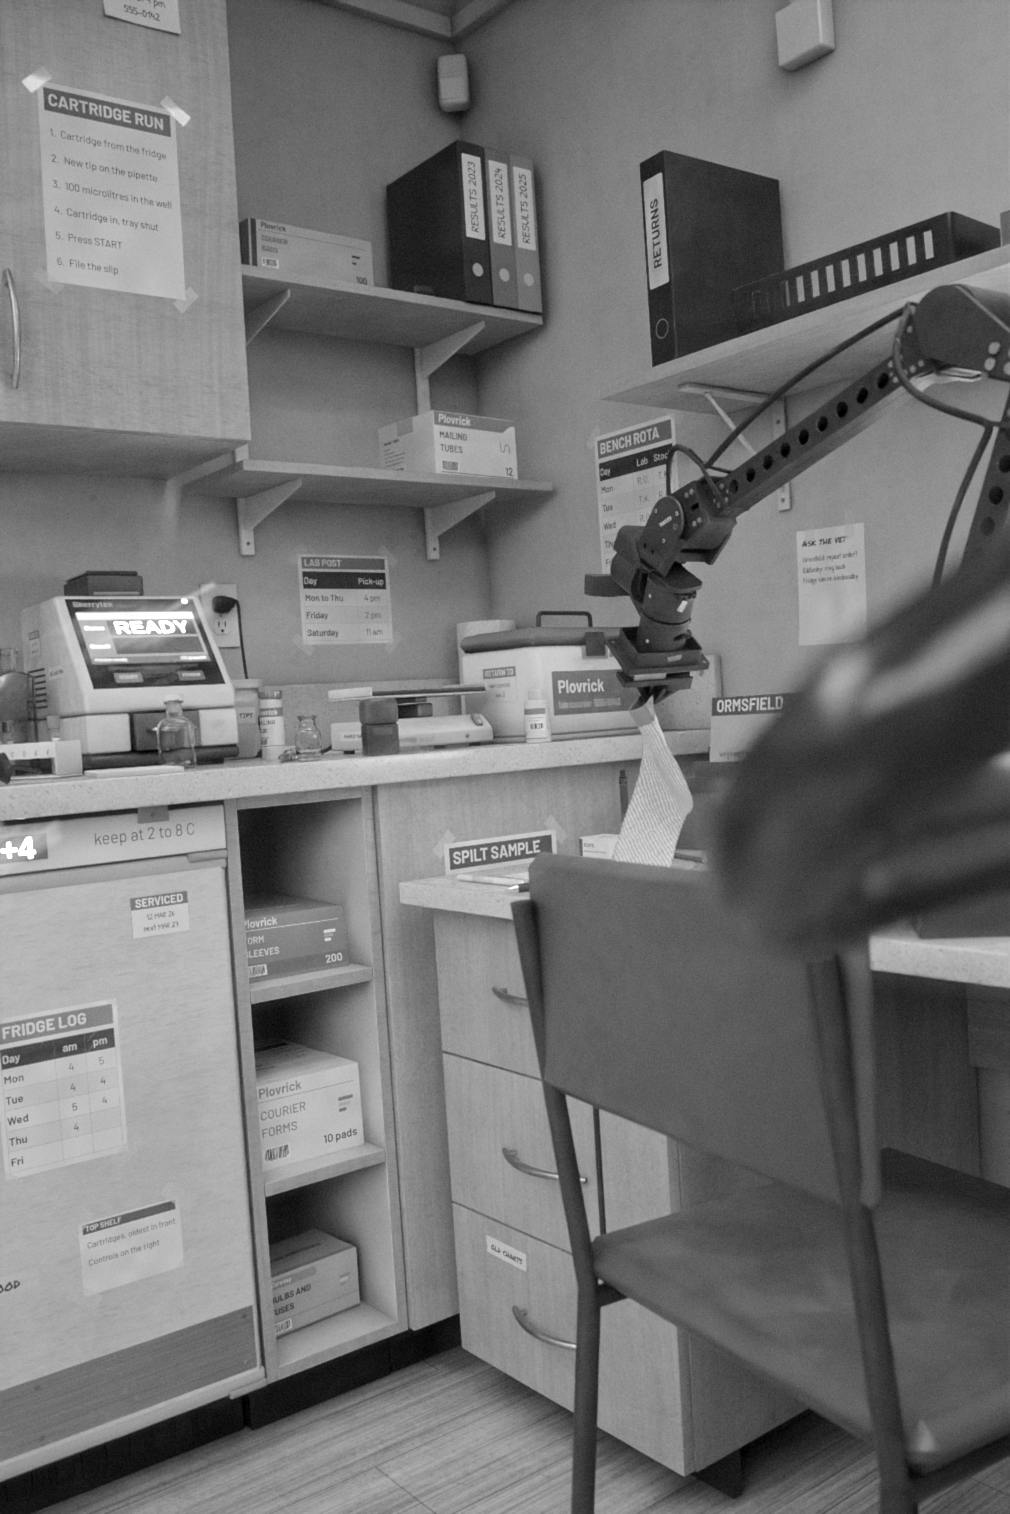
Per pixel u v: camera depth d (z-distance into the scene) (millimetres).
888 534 1937
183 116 1963
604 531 2426
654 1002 988
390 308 2339
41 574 2155
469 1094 1796
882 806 182
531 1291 1714
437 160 2415
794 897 198
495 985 1731
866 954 811
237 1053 1705
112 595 2018
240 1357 1688
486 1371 1904
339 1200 1959
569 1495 1582
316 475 2196
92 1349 1569
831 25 1939
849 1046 814
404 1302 1858
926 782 180
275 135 2429
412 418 2411
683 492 1425
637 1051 1012
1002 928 1143
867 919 226
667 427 2279
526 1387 1851
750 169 2094
